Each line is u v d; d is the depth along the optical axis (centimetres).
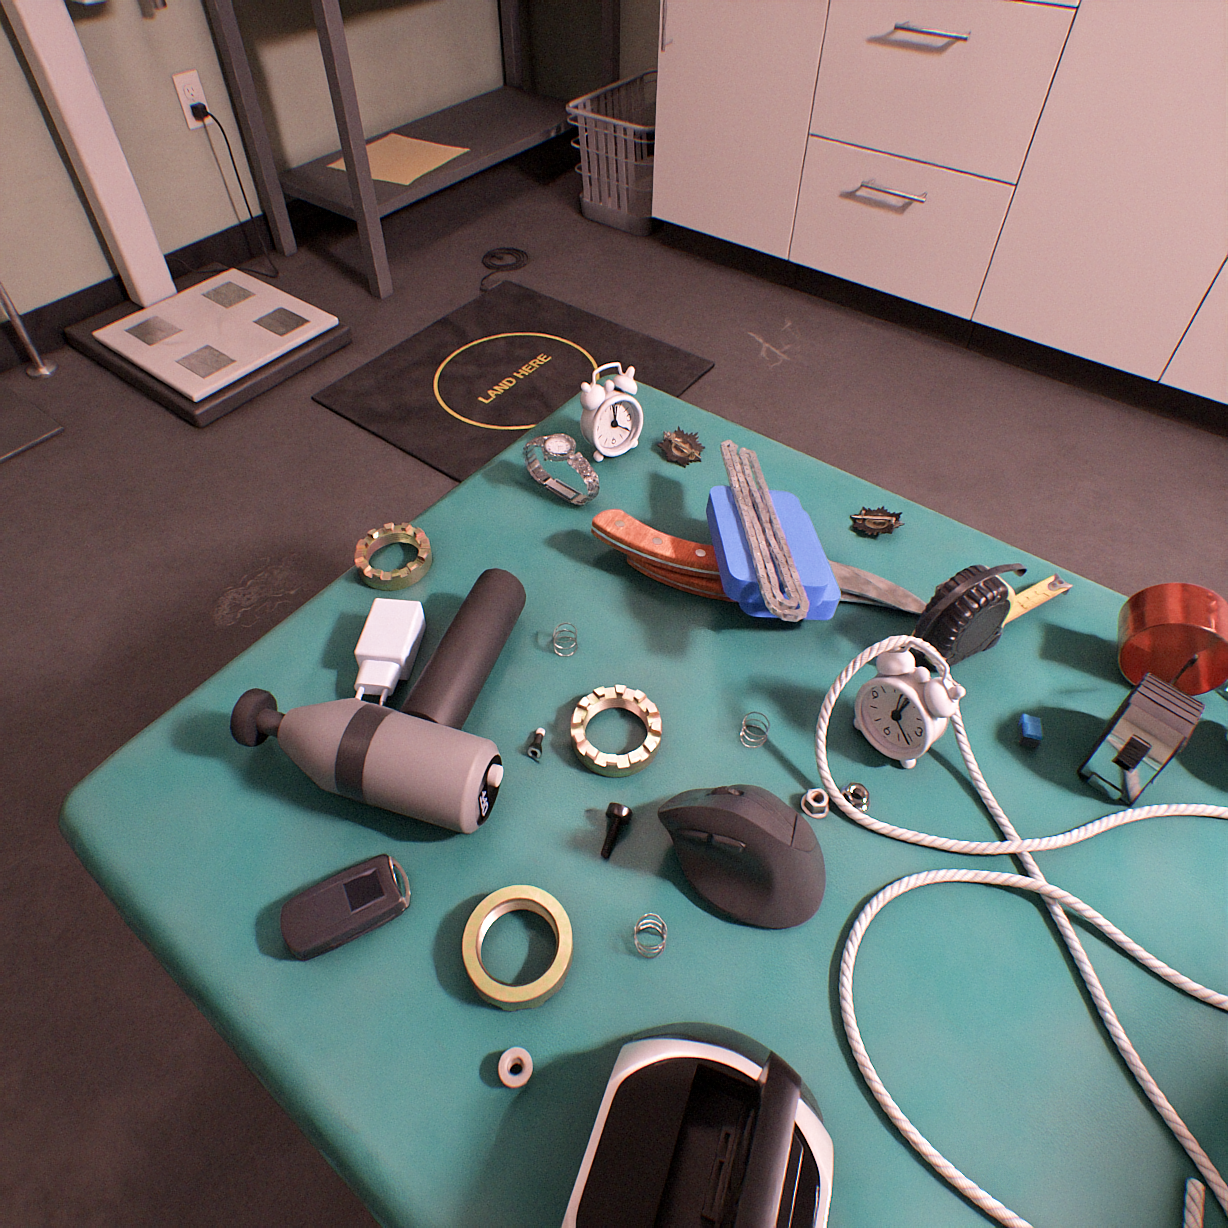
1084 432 176.6
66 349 202.1
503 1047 44.0
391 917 48.2
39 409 184.6
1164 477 166.2
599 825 52.6
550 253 235.4
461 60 264.6
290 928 46.8
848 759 55.6
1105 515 158.4
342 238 243.5
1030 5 149.6
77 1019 98.3
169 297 208.6
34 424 178.8
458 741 50.0
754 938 47.7
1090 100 151.8
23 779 120.4
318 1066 43.5
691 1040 40.2
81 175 184.9
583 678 60.4
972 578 56.5
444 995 45.8
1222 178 146.3
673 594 66.1
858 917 47.9
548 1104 42.2
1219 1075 42.7
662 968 46.6
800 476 76.4
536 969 46.7
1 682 132.5
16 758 122.8
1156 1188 39.5
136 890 50.3
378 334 205.4
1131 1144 40.7
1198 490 163.4
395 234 245.0
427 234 244.8
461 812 48.5
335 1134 41.8
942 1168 39.6
